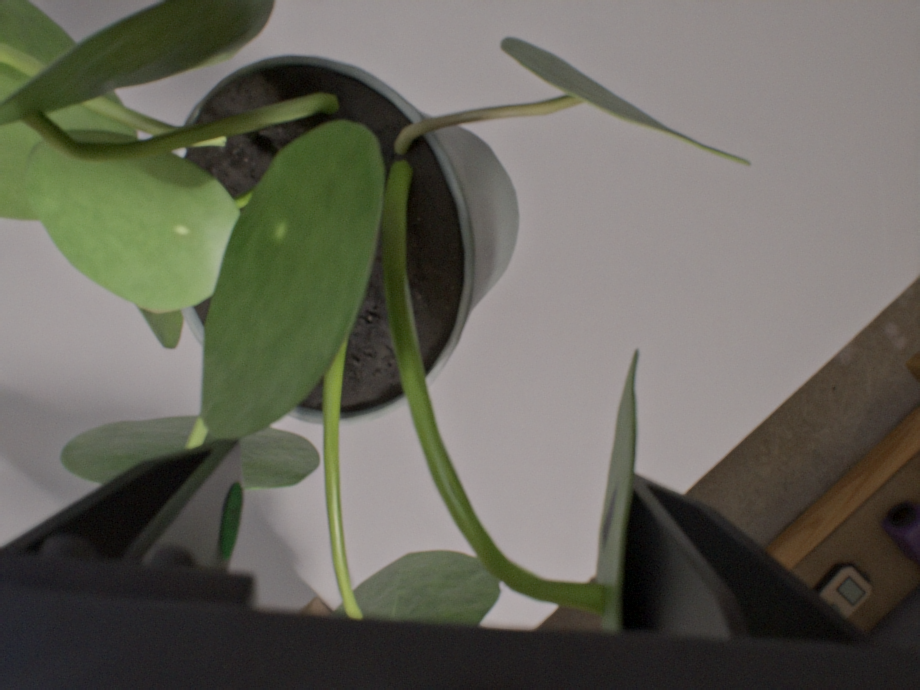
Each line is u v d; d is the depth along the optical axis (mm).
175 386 509
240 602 50
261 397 114
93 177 160
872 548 1152
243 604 50
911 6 517
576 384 524
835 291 530
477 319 517
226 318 139
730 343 528
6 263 496
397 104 175
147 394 508
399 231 150
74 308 501
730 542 101
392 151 178
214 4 131
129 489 97
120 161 155
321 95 176
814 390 1367
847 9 515
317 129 135
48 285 499
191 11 124
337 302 108
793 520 1384
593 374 525
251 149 197
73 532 91
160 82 493
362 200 109
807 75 517
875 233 528
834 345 533
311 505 521
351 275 106
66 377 504
